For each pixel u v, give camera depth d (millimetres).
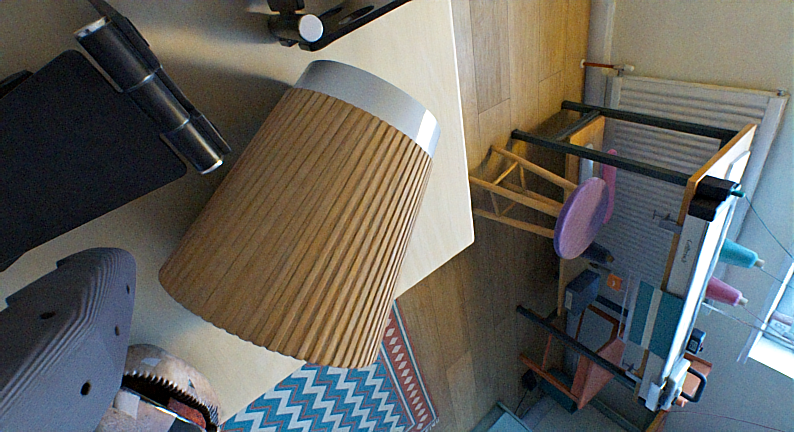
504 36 1512
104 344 52
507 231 2008
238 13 182
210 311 139
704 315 2062
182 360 211
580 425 2976
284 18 169
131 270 69
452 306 1943
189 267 148
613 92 1815
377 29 228
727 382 2140
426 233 315
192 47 176
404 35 240
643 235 2038
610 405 3022
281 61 201
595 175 1920
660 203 1889
